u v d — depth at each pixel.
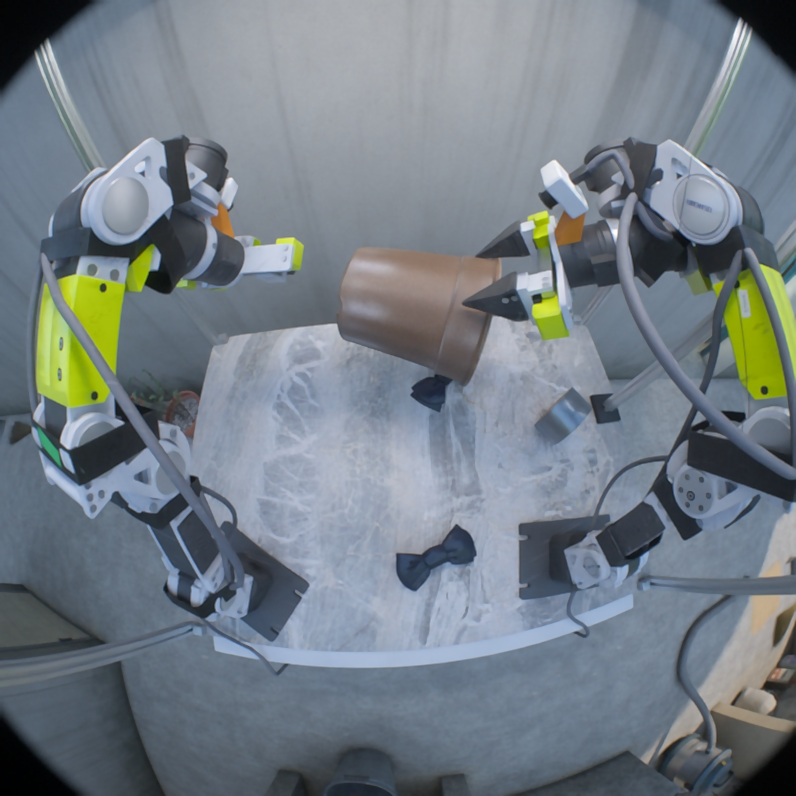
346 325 0.316
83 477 0.106
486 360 0.556
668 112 0.250
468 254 0.700
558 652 0.887
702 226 0.099
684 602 0.902
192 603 0.232
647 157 0.111
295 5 0.147
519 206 0.558
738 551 0.962
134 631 0.814
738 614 0.780
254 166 0.425
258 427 0.495
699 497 0.143
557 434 0.431
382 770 0.561
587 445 0.488
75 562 0.897
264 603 0.367
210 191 0.170
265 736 0.679
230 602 0.272
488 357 0.559
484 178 0.498
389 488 0.458
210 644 0.863
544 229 0.226
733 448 0.113
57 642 0.465
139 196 0.105
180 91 0.227
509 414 0.512
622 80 0.230
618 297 0.826
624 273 0.107
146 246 0.142
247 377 0.536
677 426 1.314
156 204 0.121
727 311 0.107
